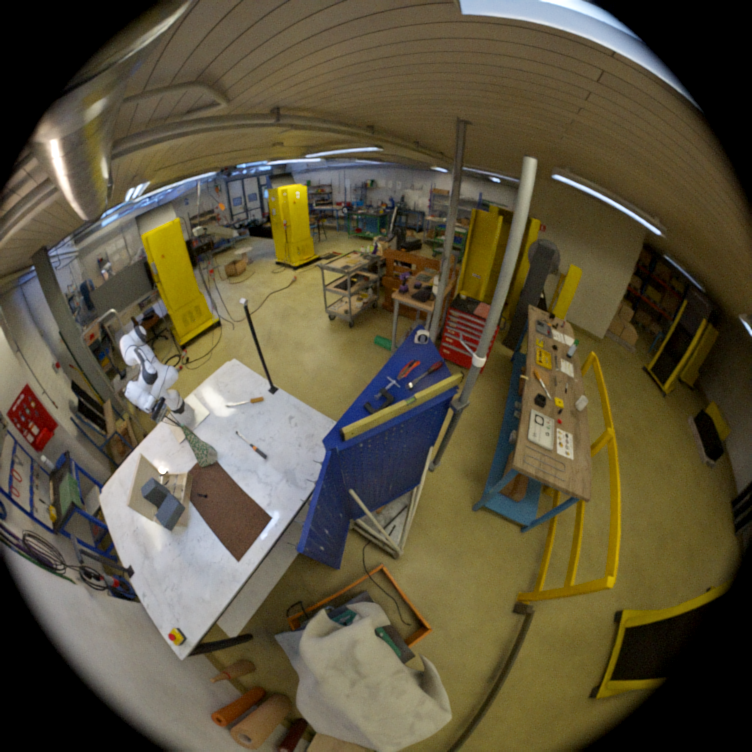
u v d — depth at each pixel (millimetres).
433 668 457
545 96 431
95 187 226
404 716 245
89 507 1036
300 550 570
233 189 8572
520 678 688
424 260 3180
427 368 1111
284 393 1573
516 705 492
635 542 1182
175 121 558
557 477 1123
